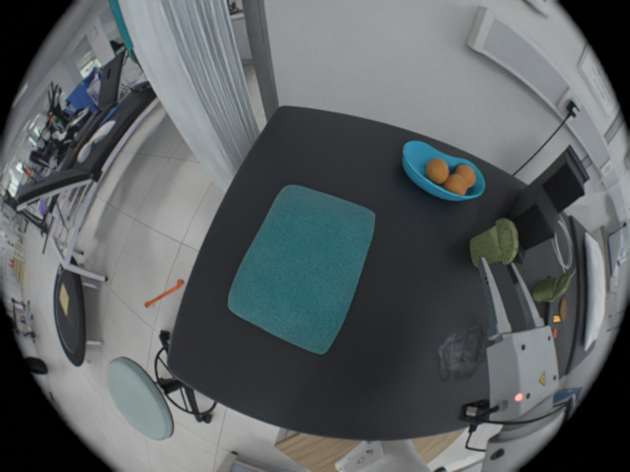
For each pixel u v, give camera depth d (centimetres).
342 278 24.4
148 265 96.8
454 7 17.3
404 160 34.3
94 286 80.4
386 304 27.0
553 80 12.5
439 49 28.8
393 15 25.6
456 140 50.2
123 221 109.7
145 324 80.6
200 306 26.4
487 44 18.8
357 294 27.8
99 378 49.8
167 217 111.1
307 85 50.6
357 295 27.7
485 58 24.2
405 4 22.0
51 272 78.2
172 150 137.8
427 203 34.2
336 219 27.1
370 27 30.3
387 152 39.2
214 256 30.1
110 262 95.2
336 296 23.5
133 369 32.3
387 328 25.4
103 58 130.4
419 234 31.7
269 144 40.3
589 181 21.5
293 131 41.8
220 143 46.3
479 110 37.5
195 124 38.0
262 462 47.2
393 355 23.5
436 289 27.5
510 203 34.7
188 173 126.0
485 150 47.6
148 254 99.9
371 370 22.7
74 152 84.6
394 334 25.0
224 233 31.8
